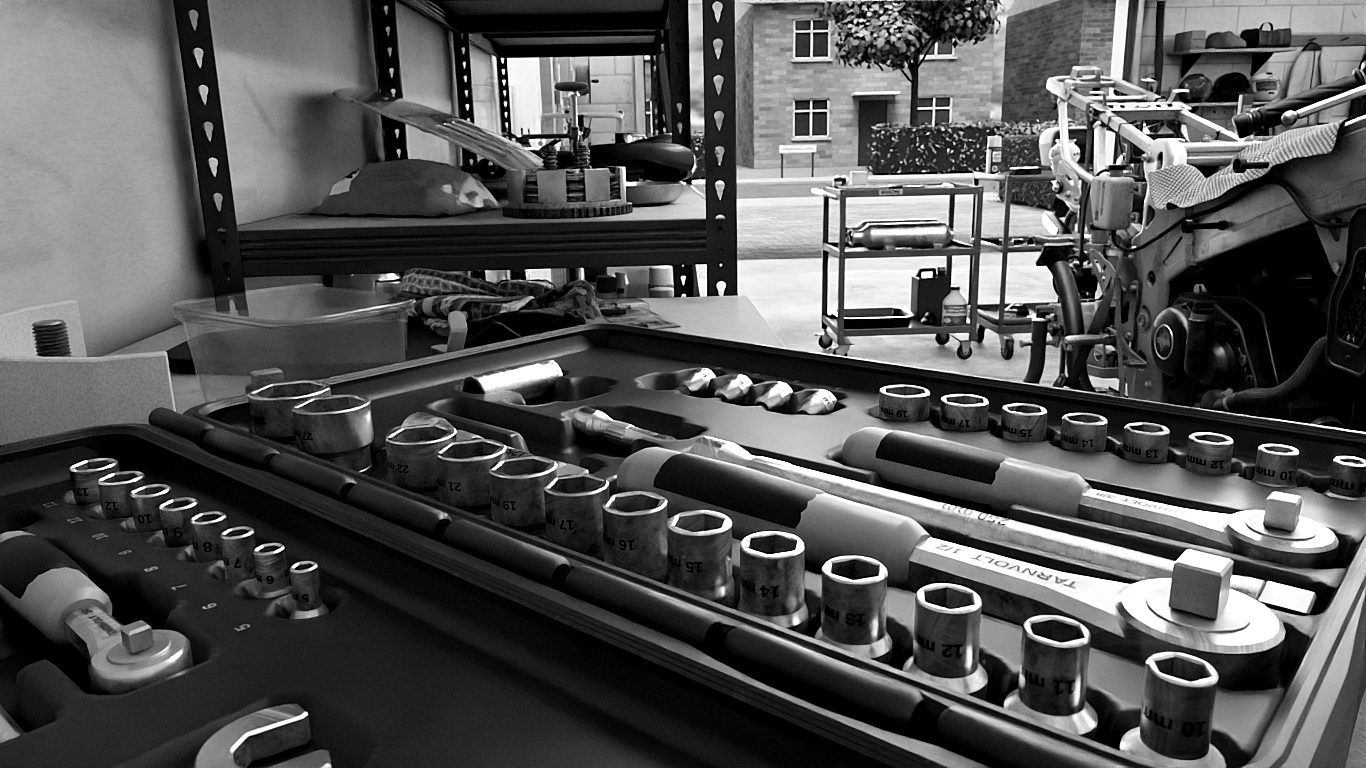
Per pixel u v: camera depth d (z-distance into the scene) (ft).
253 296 4.191
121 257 3.124
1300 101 4.507
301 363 2.514
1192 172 6.485
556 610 0.923
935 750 0.699
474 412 1.872
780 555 0.972
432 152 8.076
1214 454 1.393
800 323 19.078
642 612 0.895
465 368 2.054
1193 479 1.365
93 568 1.200
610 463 1.486
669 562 1.062
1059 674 0.798
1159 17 26.492
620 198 3.993
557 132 21.747
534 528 1.239
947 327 15.510
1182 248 6.220
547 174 3.822
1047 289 22.468
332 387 1.836
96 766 0.805
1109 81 8.830
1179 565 0.925
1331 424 5.492
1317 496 1.293
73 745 0.834
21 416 1.837
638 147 5.348
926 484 1.407
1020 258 27.962
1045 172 16.402
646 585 0.964
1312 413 5.536
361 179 4.195
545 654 0.929
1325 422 5.508
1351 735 0.923
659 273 8.228
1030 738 0.680
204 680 0.931
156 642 0.982
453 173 4.293
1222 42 26.247
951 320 15.625
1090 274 8.189
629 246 3.721
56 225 2.778
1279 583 1.079
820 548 1.169
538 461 1.285
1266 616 0.928
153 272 3.328
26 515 1.397
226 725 0.849
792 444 1.557
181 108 3.578
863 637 0.924
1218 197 5.786
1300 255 5.948
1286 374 5.657
